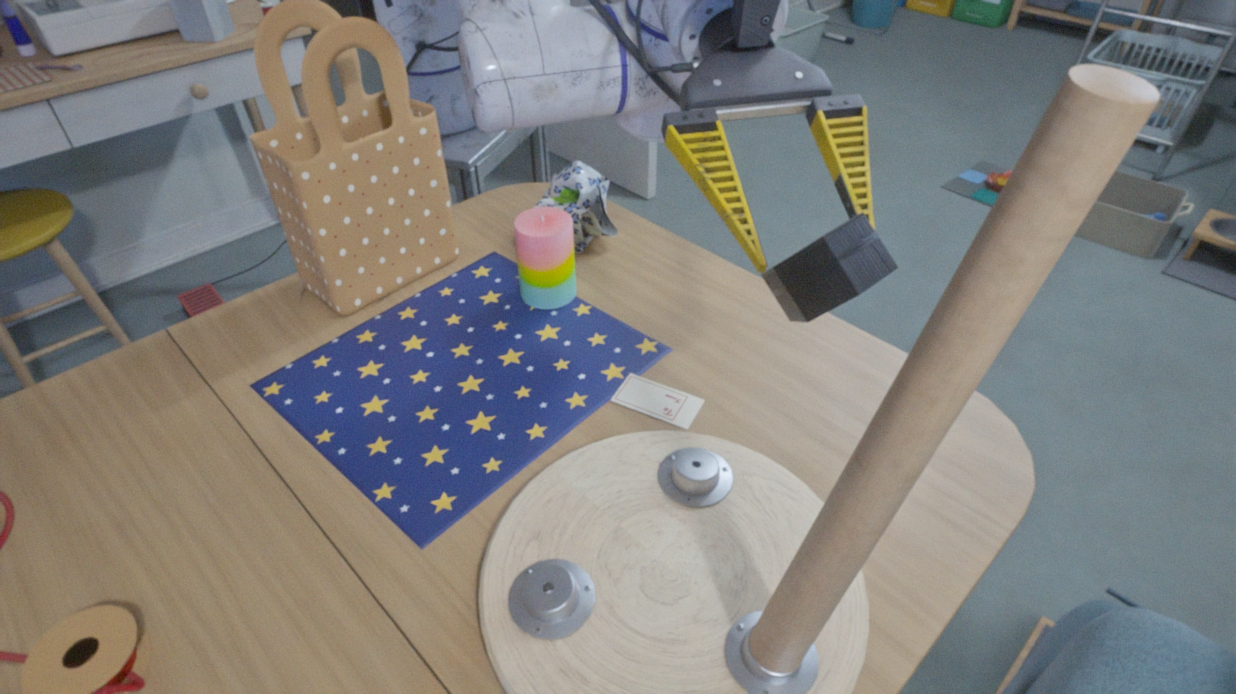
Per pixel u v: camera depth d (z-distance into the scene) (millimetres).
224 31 1604
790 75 524
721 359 784
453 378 763
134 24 1567
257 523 625
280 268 2217
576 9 661
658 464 642
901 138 2880
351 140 849
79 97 1448
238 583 581
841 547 371
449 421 715
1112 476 1583
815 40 3464
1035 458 1624
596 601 542
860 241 407
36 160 1898
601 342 806
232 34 1628
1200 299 2065
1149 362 1864
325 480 660
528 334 817
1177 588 1378
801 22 3557
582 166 968
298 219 781
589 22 648
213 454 685
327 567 592
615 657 509
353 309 842
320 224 762
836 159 498
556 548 577
